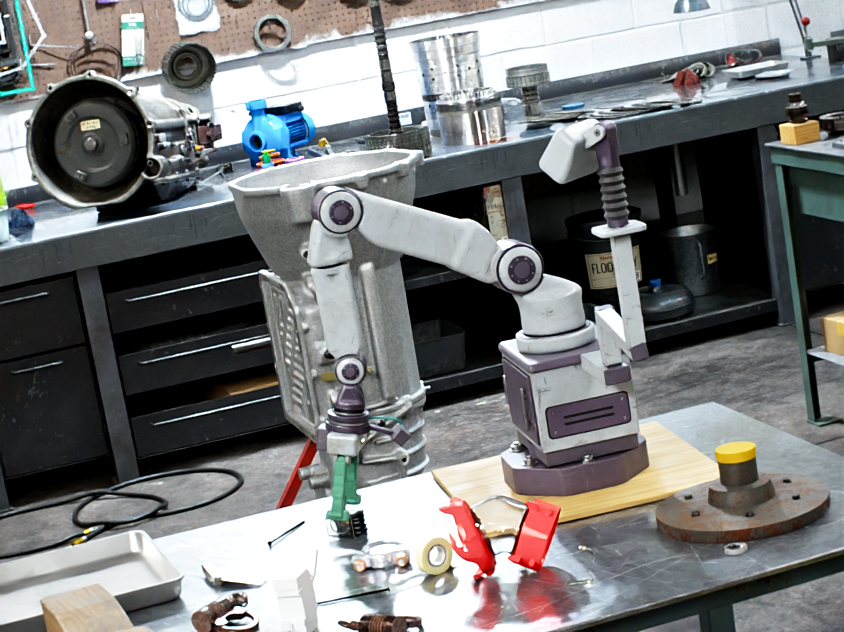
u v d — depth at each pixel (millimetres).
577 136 2712
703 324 7681
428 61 7736
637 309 2755
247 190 4839
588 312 7935
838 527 2840
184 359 7108
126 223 6943
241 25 8034
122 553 3272
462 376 7422
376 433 4962
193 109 7857
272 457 7119
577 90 8511
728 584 2709
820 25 8818
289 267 4904
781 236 7694
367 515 3282
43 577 3223
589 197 8608
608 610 2679
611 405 3164
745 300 7827
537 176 8525
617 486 3173
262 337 7138
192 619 2849
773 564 2741
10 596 3151
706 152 8283
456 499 2889
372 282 4896
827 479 3061
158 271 7795
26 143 7032
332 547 3146
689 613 2772
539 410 3145
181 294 7073
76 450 7039
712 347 7624
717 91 7802
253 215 4875
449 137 7474
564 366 3138
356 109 8254
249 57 8094
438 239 3133
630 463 3196
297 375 5069
